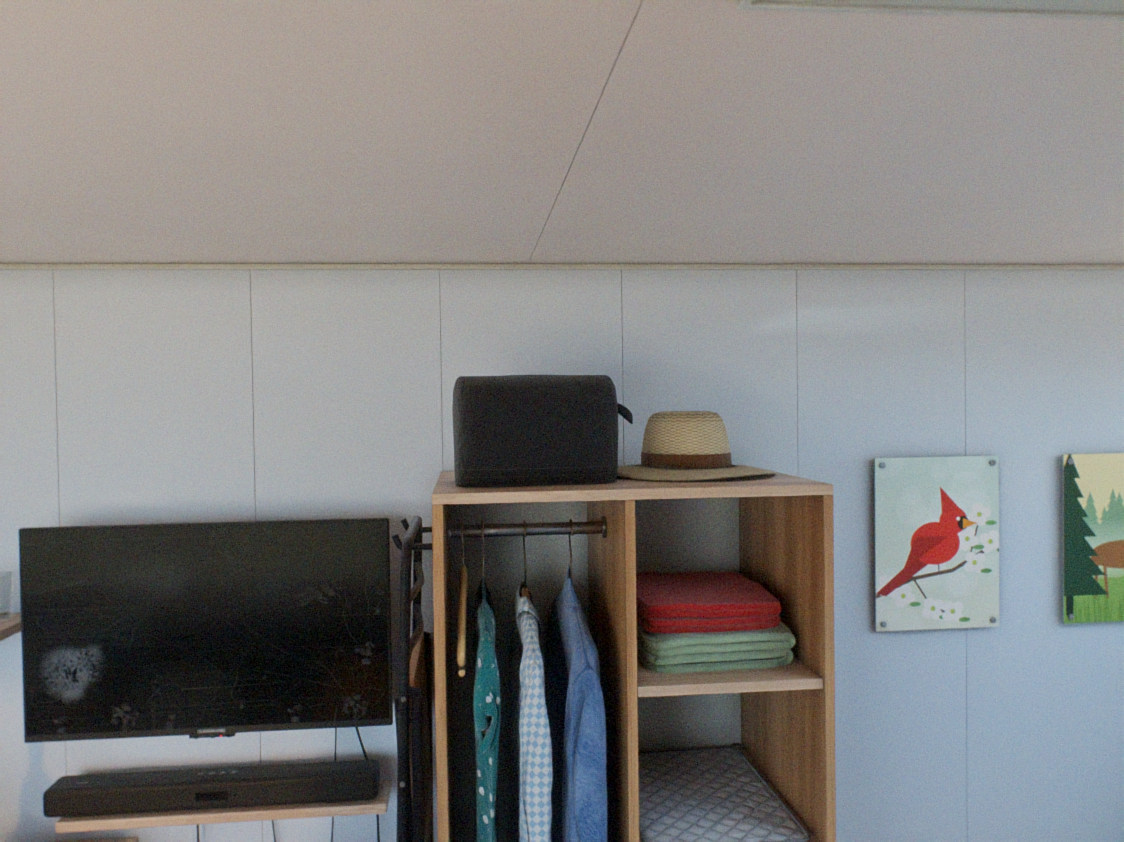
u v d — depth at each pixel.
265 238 1.642
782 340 2.054
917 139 1.071
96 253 1.775
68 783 1.798
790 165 1.182
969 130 1.037
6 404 1.893
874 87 0.889
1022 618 2.125
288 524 1.805
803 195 1.357
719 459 1.727
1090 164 1.199
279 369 1.946
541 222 1.533
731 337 2.043
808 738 1.642
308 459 1.956
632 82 0.865
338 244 1.714
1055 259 2.035
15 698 1.906
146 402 1.920
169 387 1.924
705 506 2.037
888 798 2.102
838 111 0.962
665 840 1.599
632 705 1.532
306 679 1.815
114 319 1.910
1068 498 2.109
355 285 1.958
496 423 1.574
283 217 1.462
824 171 1.215
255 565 1.800
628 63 0.816
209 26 0.724
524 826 1.512
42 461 1.902
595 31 0.745
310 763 1.881
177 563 1.786
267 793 1.804
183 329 1.925
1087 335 2.127
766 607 1.637
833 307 2.065
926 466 2.073
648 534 2.025
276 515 1.952
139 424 1.920
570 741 1.510
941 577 2.083
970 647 2.114
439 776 1.498
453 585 1.984
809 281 2.058
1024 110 0.967
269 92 0.878
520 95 0.897
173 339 1.923
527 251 1.825
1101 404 2.134
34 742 1.767
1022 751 2.132
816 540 1.589
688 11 0.709
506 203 1.383
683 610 1.621
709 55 0.800
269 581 1.804
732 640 1.616
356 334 1.960
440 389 1.981
